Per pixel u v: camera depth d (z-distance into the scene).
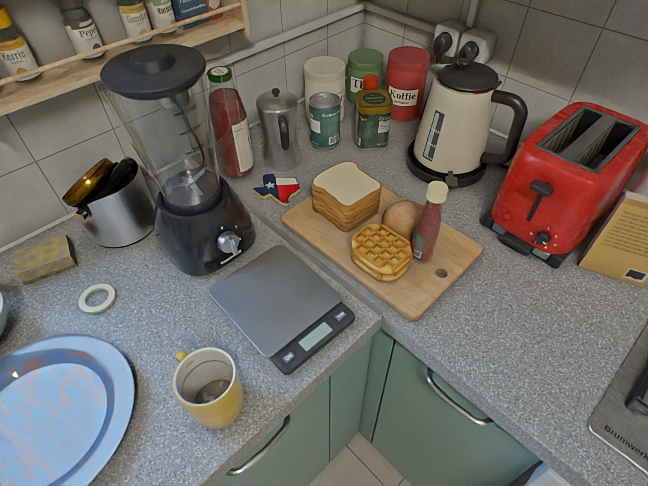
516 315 0.723
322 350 0.682
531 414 0.613
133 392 0.614
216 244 0.745
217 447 0.586
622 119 0.772
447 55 1.018
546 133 0.748
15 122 0.731
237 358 0.674
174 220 0.711
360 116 0.976
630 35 0.779
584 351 0.678
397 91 1.061
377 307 0.734
